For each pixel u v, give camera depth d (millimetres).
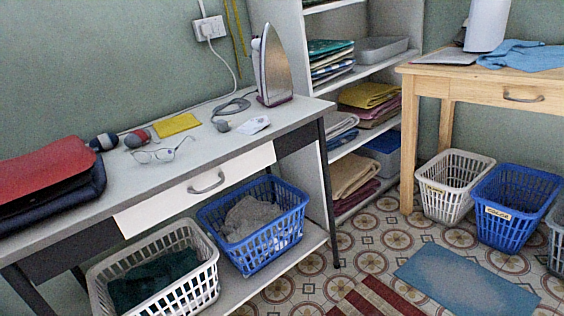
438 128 1740
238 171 910
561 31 1166
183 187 816
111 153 969
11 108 948
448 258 1351
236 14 1265
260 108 1113
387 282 1302
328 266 1428
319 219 1576
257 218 1335
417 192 1789
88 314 1287
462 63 1133
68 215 682
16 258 605
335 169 1695
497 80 1008
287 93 1122
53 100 1005
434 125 1752
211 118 1085
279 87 1078
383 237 1528
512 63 1064
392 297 1229
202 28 1165
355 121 1544
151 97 1186
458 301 1173
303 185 1562
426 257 1375
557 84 890
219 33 1235
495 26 1172
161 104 1216
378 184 1738
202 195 859
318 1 1175
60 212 687
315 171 1416
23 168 634
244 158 909
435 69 1170
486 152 1581
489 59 1145
